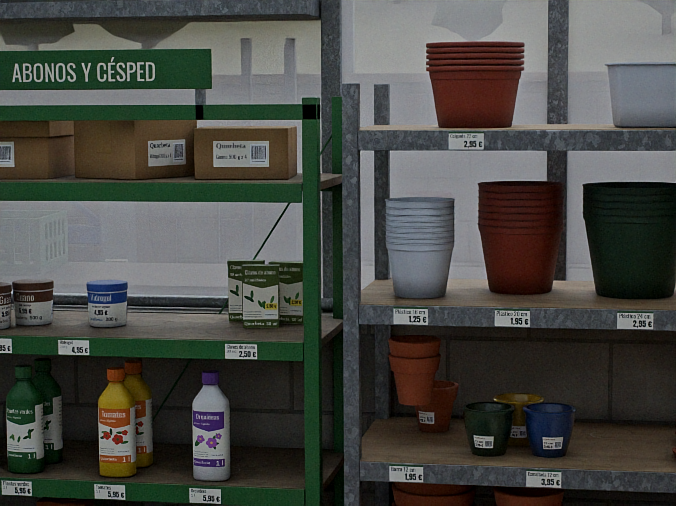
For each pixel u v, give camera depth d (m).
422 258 3.435
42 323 3.767
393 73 3.909
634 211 3.374
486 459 3.420
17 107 3.558
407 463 3.396
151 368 3.999
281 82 3.962
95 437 4.046
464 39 3.868
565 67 3.806
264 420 3.959
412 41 3.892
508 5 3.840
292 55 3.950
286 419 3.948
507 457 3.438
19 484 3.650
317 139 3.443
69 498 3.956
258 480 3.608
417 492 3.577
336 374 3.862
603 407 3.800
